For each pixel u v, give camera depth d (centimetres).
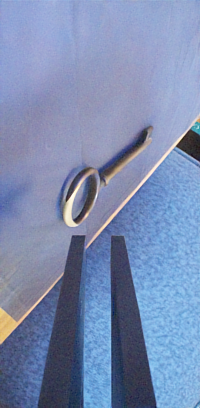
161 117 20.5
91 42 10.2
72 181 14.2
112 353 8.5
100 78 12.0
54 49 9.0
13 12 6.8
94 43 10.4
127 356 5.1
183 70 19.0
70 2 8.1
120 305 6.8
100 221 21.6
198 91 24.2
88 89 11.7
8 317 17.6
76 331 6.2
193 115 27.1
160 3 12.0
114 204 22.2
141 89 15.6
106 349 23.1
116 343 6.8
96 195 16.3
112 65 12.2
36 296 19.1
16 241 13.7
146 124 18.9
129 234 28.3
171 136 24.9
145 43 13.2
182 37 16.0
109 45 11.2
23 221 13.3
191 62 19.4
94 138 14.4
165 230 28.6
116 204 22.5
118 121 15.5
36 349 22.9
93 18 9.5
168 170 32.6
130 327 6.0
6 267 14.2
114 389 7.0
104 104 13.4
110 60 11.8
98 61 11.2
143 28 12.3
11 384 20.9
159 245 27.9
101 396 20.8
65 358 5.1
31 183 12.2
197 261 27.4
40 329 23.7
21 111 9.5
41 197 13.4
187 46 17.3
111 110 14.3
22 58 8.2
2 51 7.4
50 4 7.6
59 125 11.6
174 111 22.1
